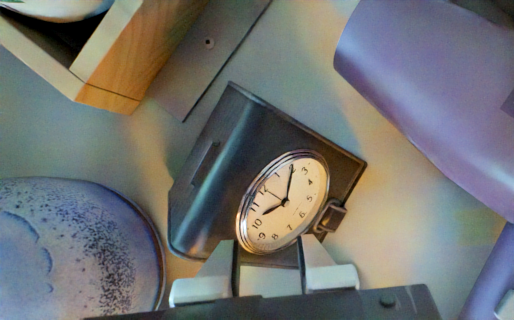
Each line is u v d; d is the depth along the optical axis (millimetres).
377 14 203
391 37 202
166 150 284
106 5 239
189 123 282
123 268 238
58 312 212
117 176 287
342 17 272
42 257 210
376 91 217
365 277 284
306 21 274
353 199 281
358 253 283
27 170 290
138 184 287
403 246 281
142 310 259
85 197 240
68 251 214
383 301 148
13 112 287
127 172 286
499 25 209
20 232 209
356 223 282
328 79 276
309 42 275
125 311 242
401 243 281
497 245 241
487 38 198
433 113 205
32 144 288
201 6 270
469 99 196
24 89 286
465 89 196
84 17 241
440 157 219
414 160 277
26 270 209
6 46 233
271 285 287
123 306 239
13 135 288
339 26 273
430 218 279
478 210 277
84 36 268
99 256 225
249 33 276
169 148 284
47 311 211
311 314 125
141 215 273
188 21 269
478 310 240
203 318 121
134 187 287
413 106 208
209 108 281
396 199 279
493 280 236
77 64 232
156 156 285
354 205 281
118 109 269
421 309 149
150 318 137
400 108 214
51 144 288
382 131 276
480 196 225
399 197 279
